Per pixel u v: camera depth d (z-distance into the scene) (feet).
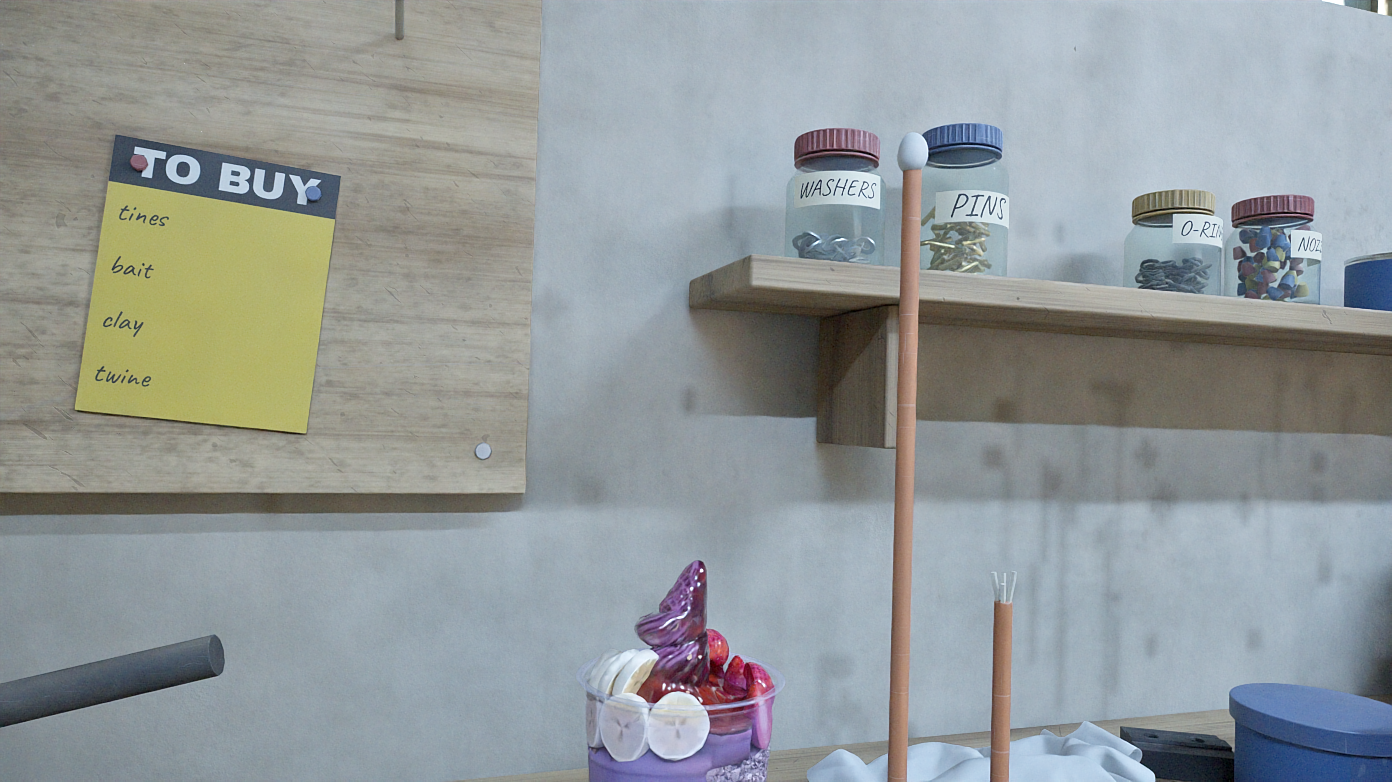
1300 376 2.916
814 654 2.376
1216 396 2.807
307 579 2.003
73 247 1.804
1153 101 2.741
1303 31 2.929
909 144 1.106
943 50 2.515
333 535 2.021
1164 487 2.739
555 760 2.163
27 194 1.781
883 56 2.457
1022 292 2.069
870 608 2.427
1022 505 2.579
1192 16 2.787
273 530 1.983
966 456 2.523
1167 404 2.747
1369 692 2.994
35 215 1.785
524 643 2.145
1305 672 2.909
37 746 1.845
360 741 2.032
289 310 1.916
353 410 1.961
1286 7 2.907
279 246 1.912
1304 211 2.527
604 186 2.222
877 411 2.064
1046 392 2.608
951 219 2.186
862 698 2.417
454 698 2.095
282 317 1.912
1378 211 3.032
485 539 2.123
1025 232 2.595
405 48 2.005
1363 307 2.687
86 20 1.816
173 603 1.923
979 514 2.534
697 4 2.296
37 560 1.849
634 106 2.247
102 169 1.821
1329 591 2.945
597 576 2.201
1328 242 2.959
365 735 2.035
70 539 1.867
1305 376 2.923
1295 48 2.918
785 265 1.888
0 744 1.826
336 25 1.961
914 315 1.106
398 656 2.059
